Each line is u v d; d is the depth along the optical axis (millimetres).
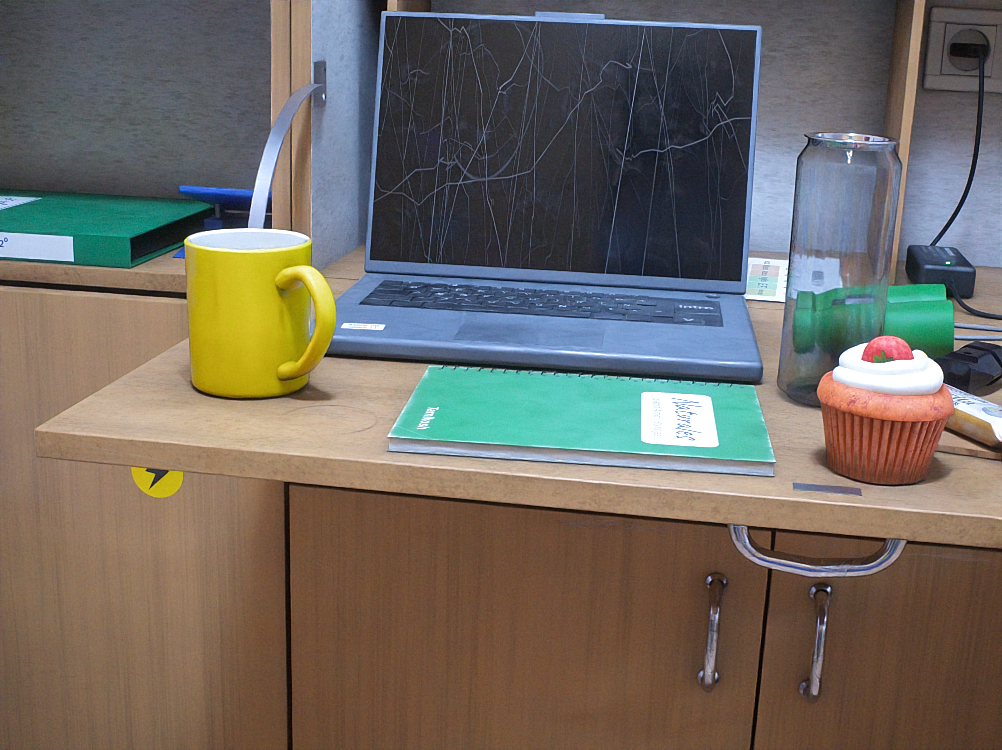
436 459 737
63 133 1523
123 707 1355
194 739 1351
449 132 1136
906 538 692
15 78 1515
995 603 1162
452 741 1289
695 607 1210
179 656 1328
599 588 1221
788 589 1191
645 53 1119
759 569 1190
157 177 1518
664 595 1212
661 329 982
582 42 1125
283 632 1300
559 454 738
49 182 1542
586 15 1125
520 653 1252
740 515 704
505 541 1225
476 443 740
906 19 1245
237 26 1457
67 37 1492
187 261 823
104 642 1338
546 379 866
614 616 1226
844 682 1205
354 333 937
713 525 1188
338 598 1269
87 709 1363
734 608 1204
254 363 822
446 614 1254
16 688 1372
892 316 956
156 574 1307
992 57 1325
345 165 1288
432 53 1138
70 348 1259
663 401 827
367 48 1330
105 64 1493
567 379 867
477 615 1249
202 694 1335
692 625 1215
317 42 1170
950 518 686
